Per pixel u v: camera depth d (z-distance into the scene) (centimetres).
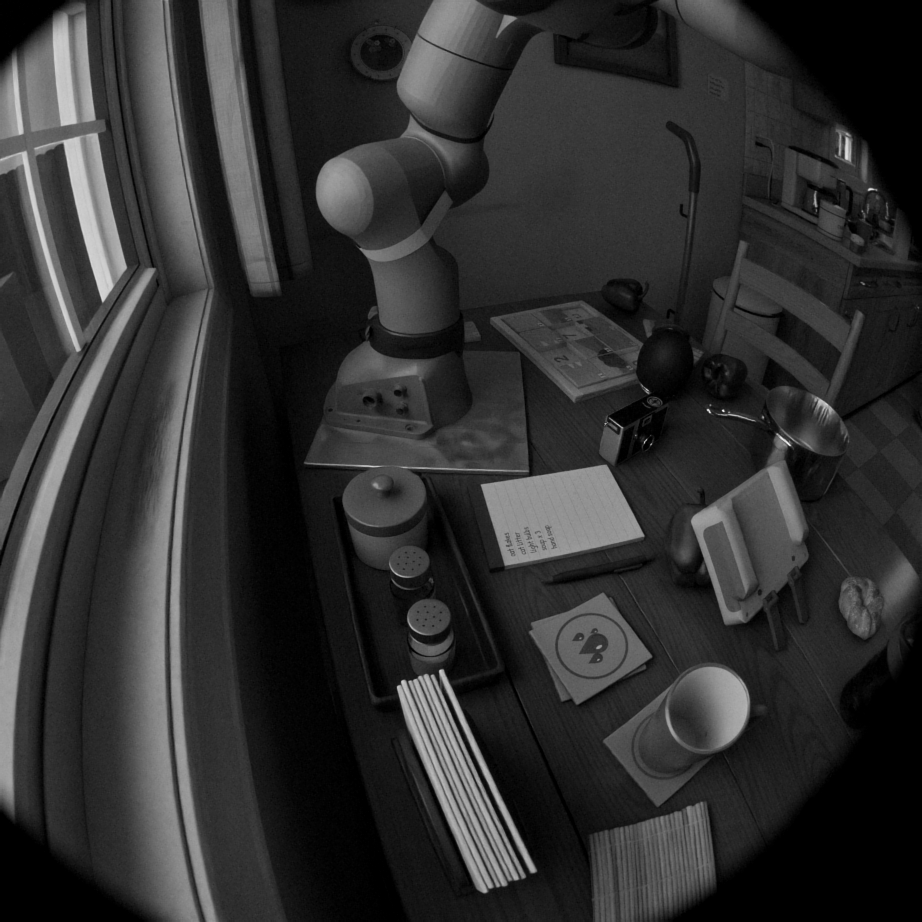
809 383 81.7
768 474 46.3
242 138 57.9
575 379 77.8
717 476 60.6
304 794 44.9
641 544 53.9
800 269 133.6
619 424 60.2
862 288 115.3
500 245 143.8
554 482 62.1
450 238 138.7
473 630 47.3
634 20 28.5
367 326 69.8
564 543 54.6
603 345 85.6
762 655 39.3
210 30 46.7
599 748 36.3
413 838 31.7
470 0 32.6
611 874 25.2
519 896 26.0
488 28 34.7
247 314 125.8
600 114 122.4
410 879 28.5
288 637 72.6
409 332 64.6
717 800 28.7
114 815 17.0
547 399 76.9
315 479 67.1
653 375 70.7
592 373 78.9
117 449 41.1
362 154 47.8
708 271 168.9
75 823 15.2
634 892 23.3
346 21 92.4
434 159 51.9
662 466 63.3
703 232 157.1
